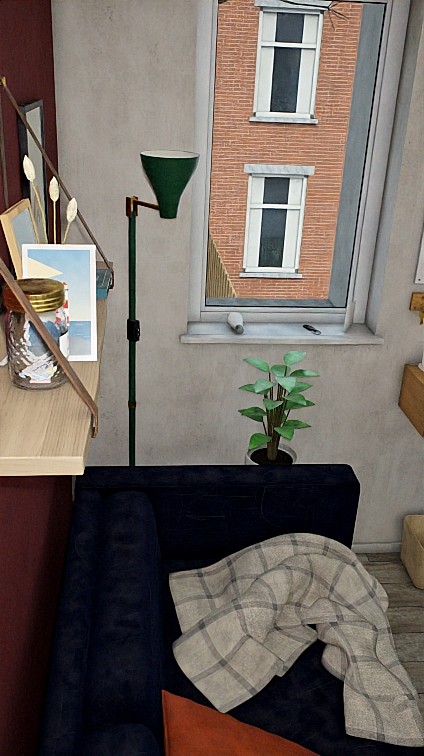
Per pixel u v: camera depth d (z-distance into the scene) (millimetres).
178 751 1317
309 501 2149
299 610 1956
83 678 1445
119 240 2284
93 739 1303
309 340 2456
